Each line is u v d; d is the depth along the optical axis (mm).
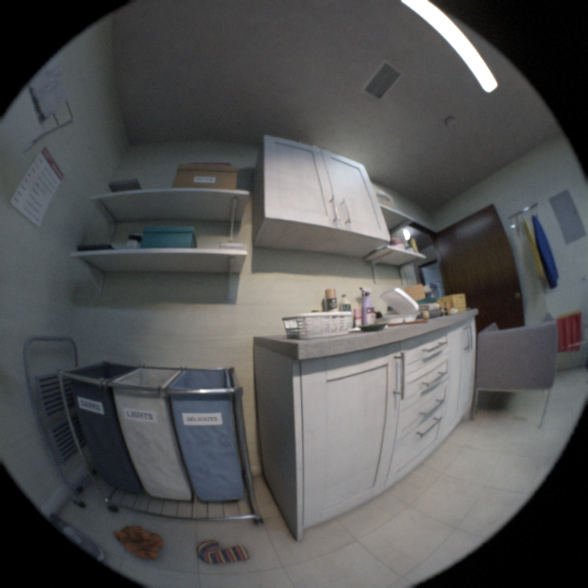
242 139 1194
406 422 503
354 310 1077
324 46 394
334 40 335
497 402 626
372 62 438
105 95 332
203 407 496
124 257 631
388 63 402
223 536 256
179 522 276
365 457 424
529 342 372
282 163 897
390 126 954
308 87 735
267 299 1022
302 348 396
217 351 883
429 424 535
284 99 843
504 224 976
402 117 828
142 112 684
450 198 1662
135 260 681
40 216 309
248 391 881
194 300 902
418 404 528
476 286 1395
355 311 1072
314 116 988
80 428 385
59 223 464
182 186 744
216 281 958
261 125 1072
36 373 269
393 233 1531
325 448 392
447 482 299
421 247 3380
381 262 1349
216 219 1009
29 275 296
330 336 509
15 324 196
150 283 843
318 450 385
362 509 377
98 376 535
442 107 564
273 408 574
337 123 1033
